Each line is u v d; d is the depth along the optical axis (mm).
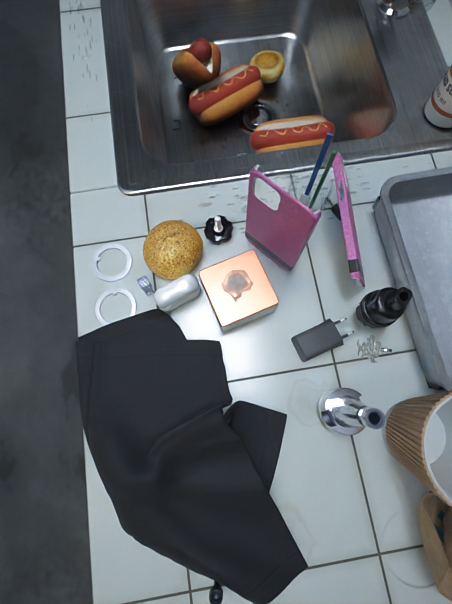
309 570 345
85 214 439
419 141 466
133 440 364
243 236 433
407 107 479
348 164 458
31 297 1276
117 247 425
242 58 739
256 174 288
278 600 339
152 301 412
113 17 515
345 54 589
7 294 1278
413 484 365
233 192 448
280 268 423
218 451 357
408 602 339
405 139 466
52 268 1304
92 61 498
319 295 415
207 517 349
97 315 404
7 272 1299
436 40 506
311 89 720
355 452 372
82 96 483
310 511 358
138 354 391
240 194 447
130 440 362
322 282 419
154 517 336
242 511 351
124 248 425
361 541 352
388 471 368
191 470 355
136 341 395
